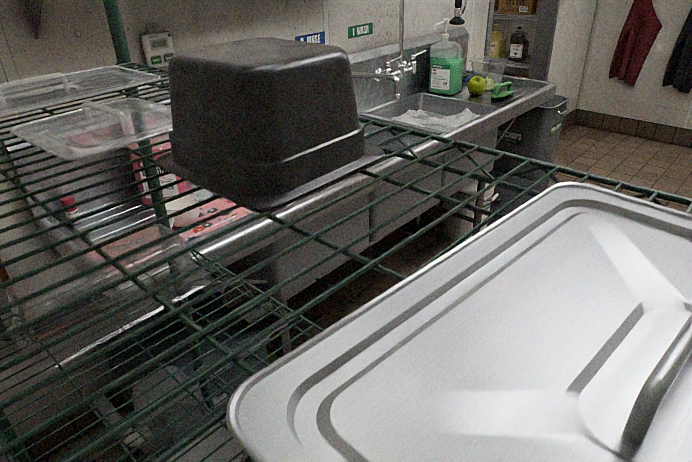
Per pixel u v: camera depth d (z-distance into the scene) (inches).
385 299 10.72
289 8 76.31
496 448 7.60
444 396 8.52
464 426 7.97
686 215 13.39
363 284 104.61
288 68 14.81
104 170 18.35
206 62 15.40
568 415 8.11
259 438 7.78
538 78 157.36
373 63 91.77
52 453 70.55
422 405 8.37
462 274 11.57
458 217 108.67
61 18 54.20
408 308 10.45
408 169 71.78
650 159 158.64
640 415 7.38
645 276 11.32
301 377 8.87
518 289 11.06
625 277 11.31
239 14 70.32
